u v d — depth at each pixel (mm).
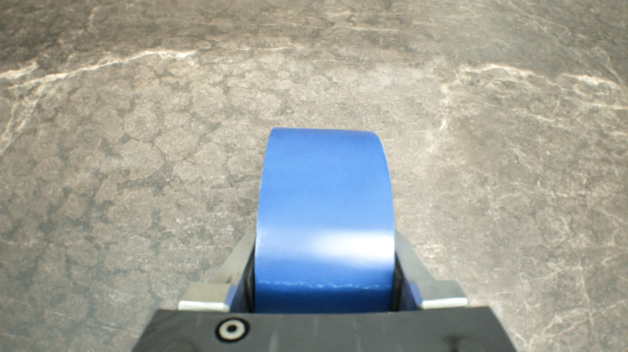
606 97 288
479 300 217
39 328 194
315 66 275
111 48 275
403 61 282
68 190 229
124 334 199
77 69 267
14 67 267
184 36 282
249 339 69
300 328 72
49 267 209
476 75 282
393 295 112
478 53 291
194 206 231
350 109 263
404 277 105
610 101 286
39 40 279
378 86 272
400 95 270
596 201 247
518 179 250
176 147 245
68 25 285
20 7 295
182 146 246
